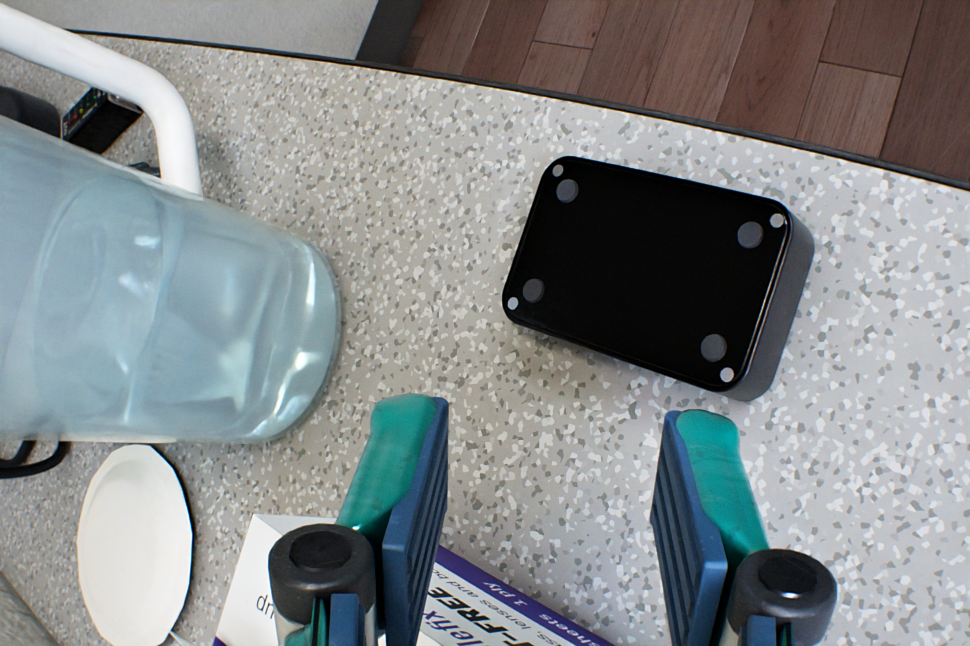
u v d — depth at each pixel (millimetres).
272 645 278
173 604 409
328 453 377
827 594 120
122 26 1273
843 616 249
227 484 412
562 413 316
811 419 265
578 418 312
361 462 150
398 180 380
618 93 1405
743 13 1298
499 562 320
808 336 270
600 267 290
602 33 1442
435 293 358
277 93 439
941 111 1105
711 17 1329
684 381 267
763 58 1269
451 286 354
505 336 335
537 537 313
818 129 1205
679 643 139
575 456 310
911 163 1121
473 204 354
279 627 127
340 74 414
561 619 298
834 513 256
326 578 121
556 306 297
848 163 271
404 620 136
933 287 250
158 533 414
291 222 415
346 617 116
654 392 297
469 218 354
